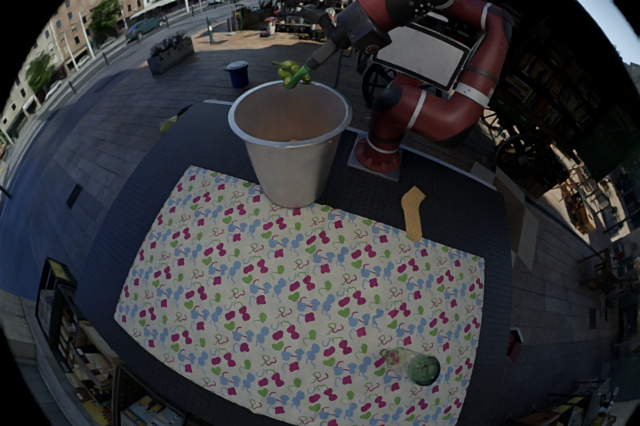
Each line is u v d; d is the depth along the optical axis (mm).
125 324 412
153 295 490
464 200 844
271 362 481
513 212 1941
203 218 638
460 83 428
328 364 504
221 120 864
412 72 479
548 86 1151
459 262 702
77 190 1342
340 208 731
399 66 479
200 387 400
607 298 1735
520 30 849
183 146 767
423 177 860
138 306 457
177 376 395
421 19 330
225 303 535
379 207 756
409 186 823
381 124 629
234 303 541
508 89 1417
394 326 576
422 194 811
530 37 811
